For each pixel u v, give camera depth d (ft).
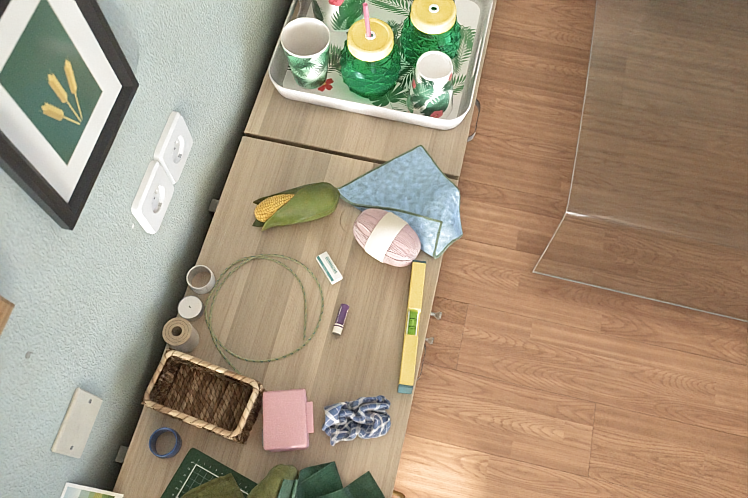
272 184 3.797
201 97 3.425
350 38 3.672
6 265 2.145
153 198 3.075
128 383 3.292
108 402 3.113
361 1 4.069
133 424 3.467
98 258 2.727
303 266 3.590
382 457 3.219
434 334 6.050
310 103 3.991
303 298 3.531
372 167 3.845
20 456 2.469
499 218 6.510
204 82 3.422
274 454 3.221
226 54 3.640
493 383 5.879
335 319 3.487
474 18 4.261
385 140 3.916
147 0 2.670
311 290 3.549
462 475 5.577
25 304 2.294
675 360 5.971
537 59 7.264
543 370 5.928
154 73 2.862
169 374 3.287
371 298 3.534
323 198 3.561
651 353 5.995
